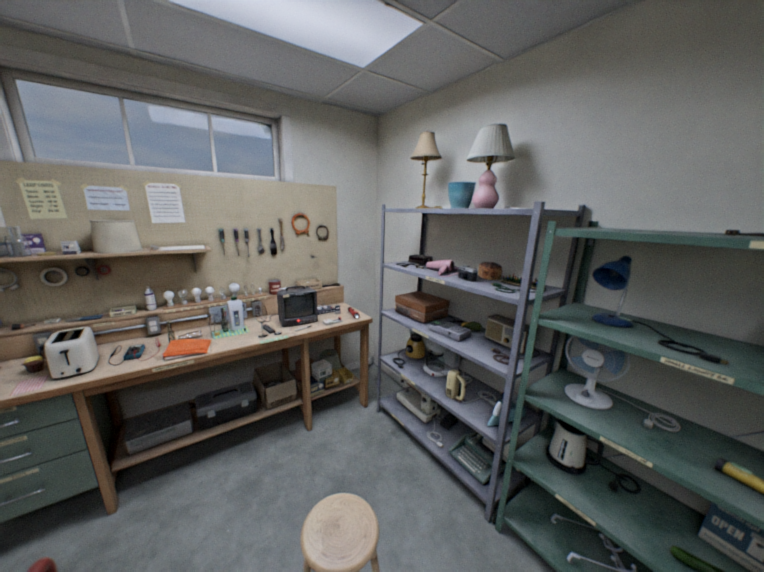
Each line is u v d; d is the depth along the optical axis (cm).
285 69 189.0
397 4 126.9
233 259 231.7
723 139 109.2
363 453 218.1
